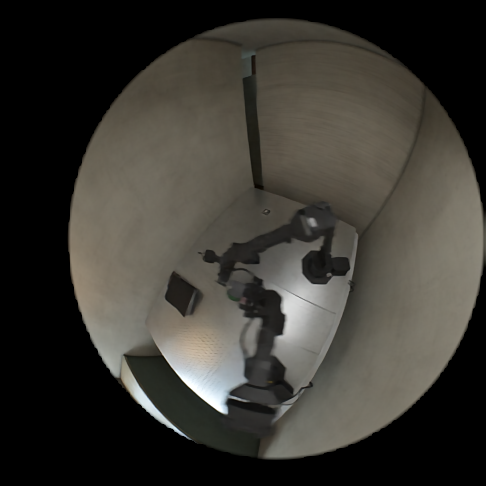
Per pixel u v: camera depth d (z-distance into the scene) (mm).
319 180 1129
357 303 785
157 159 357
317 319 518
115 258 236
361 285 864
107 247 173
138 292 416
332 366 531
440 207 166
